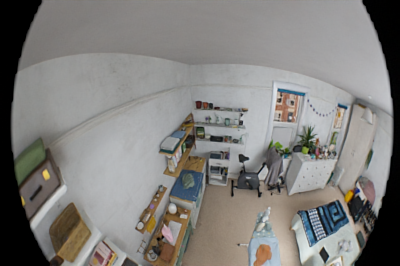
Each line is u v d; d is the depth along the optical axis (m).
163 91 1.355
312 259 0.467
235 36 0.616
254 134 2.467
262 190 2.477
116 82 0.679
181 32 0.555
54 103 0.215
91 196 0.440
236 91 2.272
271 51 0.807
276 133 2.480
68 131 0.314
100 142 0.570
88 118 0.469
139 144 1.005
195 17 0.395
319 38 0.265
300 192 2.055
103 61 0.524
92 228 0.285
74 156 0.357
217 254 1.356
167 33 0.541
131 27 0.362
